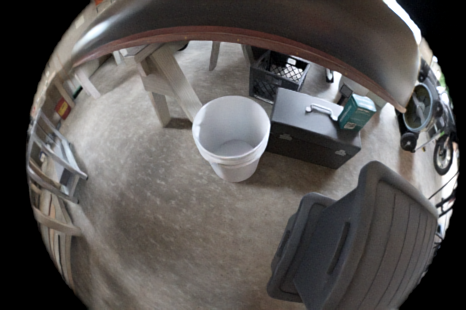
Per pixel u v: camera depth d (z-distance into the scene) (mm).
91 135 1058
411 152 934
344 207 320
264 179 880
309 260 362
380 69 322
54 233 405
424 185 771
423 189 755
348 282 153
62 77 955
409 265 124
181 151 959
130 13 272
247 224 777
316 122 691
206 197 839
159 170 905
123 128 1062
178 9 292
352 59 337
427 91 497
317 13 254
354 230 197
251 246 727
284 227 765
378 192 223
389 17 141
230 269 672
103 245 656
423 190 751
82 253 569
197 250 714
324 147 724
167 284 608
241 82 1224
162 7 278
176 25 345
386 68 307
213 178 885
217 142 921
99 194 818
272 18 301
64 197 582
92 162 930
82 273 458
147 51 414
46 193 712
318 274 262
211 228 768
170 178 884
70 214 701
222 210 809
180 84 611
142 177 884
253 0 262
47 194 712
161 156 946
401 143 923
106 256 623
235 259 697
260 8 281
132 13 275
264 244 730
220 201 830
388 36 206
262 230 762
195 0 268
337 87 1241
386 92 391
